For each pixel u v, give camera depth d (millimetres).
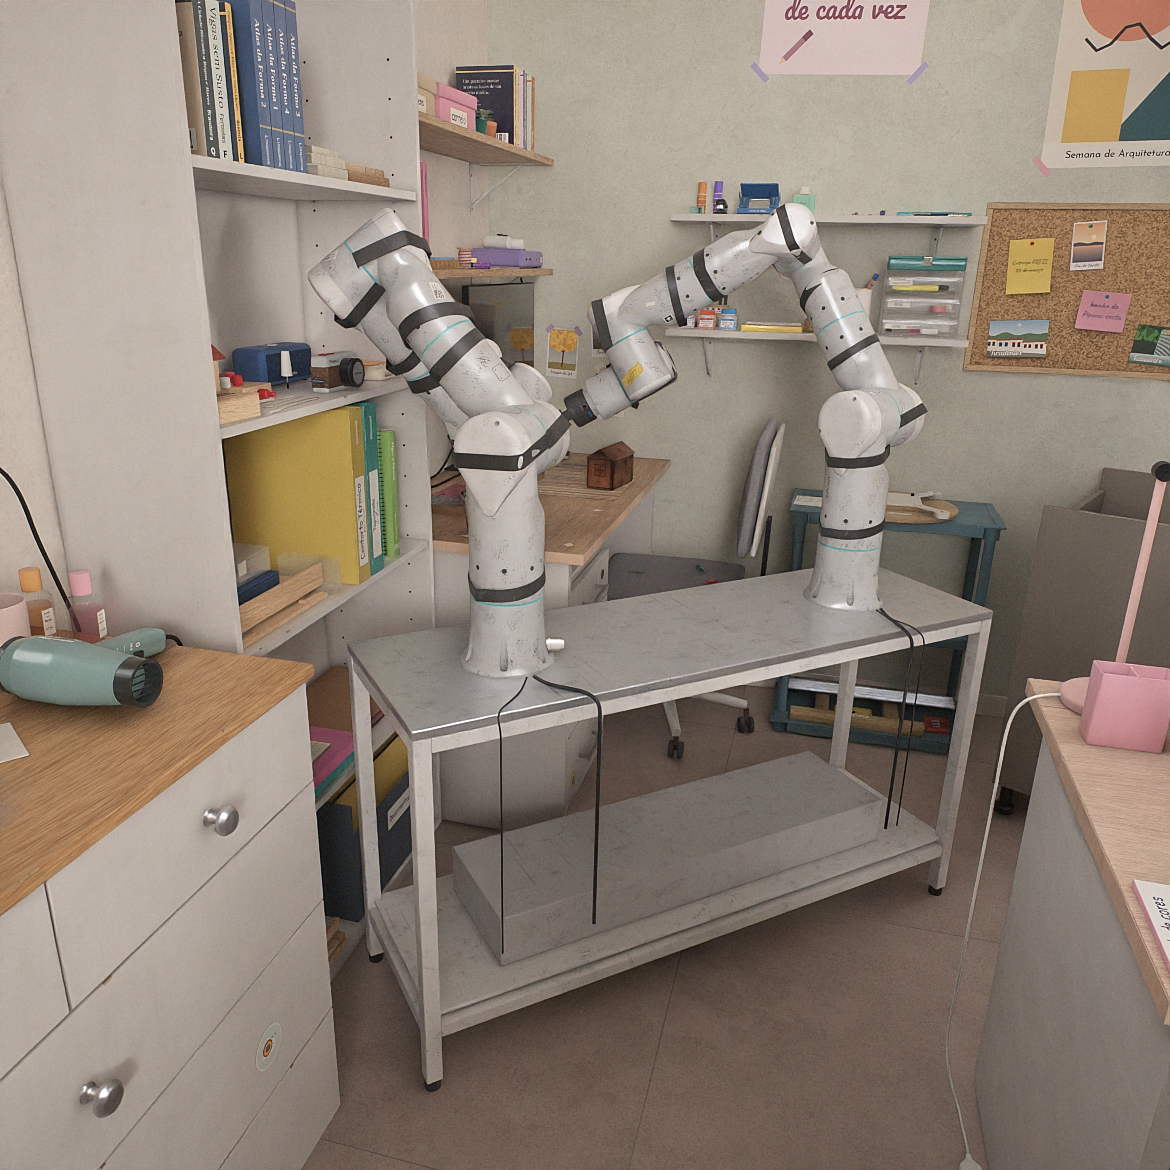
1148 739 1194
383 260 1522
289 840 1238
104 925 914
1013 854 2266
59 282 1249
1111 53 2362
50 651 1073
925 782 2574
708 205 2714
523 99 2527
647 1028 1728
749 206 2687
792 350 2780
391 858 1995
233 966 1141
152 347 1243
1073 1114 1095
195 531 1317
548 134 2766
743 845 1855
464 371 1499
